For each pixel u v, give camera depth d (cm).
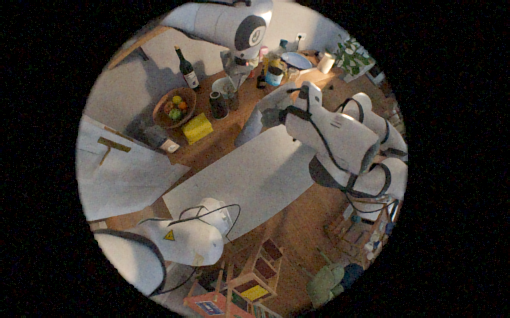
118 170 46.5
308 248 114.9
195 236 18.4
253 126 47.0
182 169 120.1
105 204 49.7
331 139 13.7
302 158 59.2
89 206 33.0
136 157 54.1
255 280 58.0
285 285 101.4
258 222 52.6
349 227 108.9
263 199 55.0
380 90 200.7
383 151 23.5
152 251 9.7
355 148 10.7
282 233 121.2
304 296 91.7
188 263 15.8
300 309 81.8
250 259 77.6
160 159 76.2
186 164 65.9
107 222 112.7
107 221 113.2
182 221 22.0
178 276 81.0
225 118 56.4
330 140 13.9
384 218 56.2
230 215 53.3
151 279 6.6
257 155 59.4
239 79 37.1
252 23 10.8
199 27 11.7
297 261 111.0
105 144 29.9
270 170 57.9
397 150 17.0
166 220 21.7
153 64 34.9
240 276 60.2
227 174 57.4
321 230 119.8
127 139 41.1
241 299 77.2
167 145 42.6
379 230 53.6
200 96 59.7
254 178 57.1
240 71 31.3
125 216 119.5
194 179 56.8
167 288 56.3
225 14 9.4
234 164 58.4
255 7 9.1
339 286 54.1
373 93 187.2
